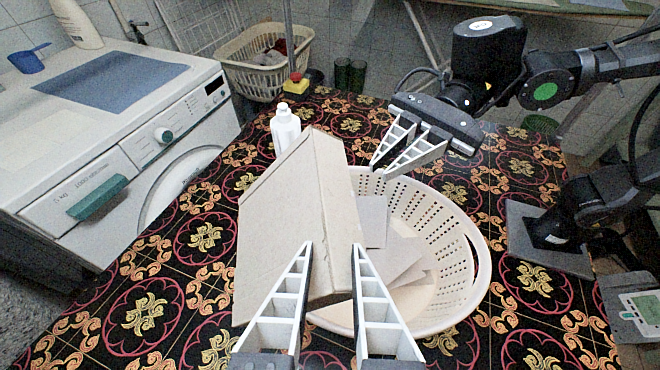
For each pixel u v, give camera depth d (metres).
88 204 0.546
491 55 0.303
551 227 0.518
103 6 0.983
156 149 0.685
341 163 0.248
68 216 0.540
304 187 0.226
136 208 0.689
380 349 0.138
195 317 0.461
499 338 0.445
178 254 0.538
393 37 1.698
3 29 0.775
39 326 0.573
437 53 1.539
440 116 0.312
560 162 0.727
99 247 0.627
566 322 0.463
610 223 0.447
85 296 0.482
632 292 1.083
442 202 0.501
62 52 0.832
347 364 0.419
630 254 1.272
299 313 0.134
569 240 0.527
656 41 0.294
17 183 0.478
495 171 0.702
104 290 0.489
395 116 0.367
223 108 0.887
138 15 1.103
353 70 1.780
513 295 0.492
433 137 0.312
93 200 0.553
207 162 0.826
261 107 1.939
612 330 1.069
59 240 0.544
